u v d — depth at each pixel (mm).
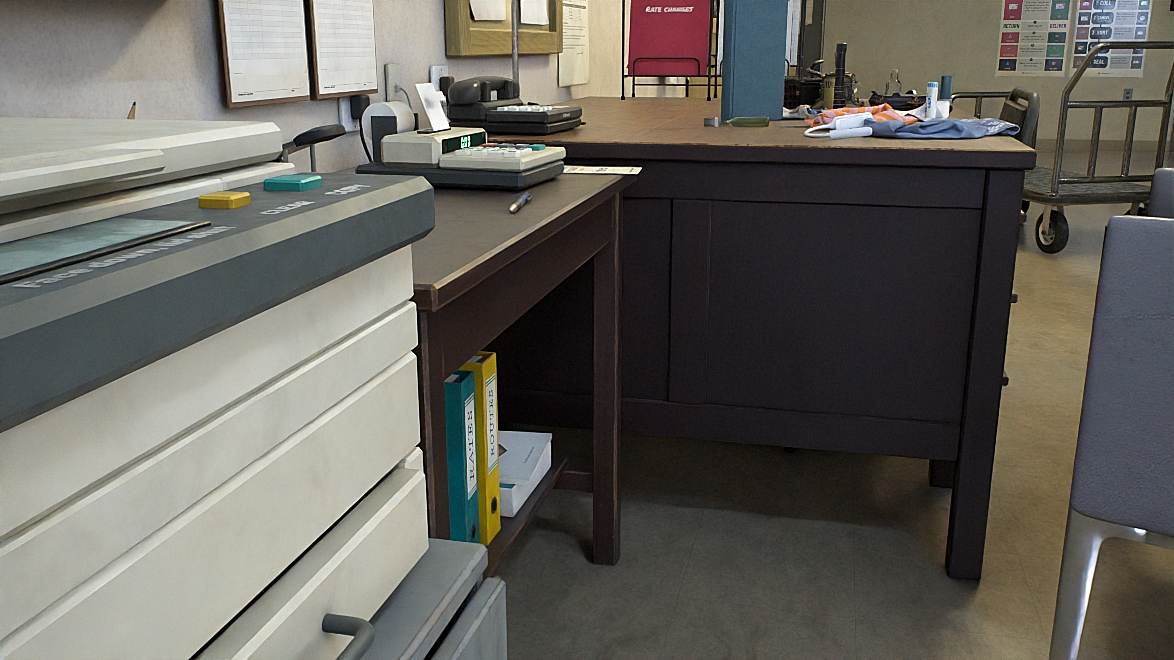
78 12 1151
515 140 1848
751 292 1847
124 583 456
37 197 519
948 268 1757
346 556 635
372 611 678
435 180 1501
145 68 1267
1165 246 1324
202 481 509
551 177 1591
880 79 9679
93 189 560
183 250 464
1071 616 1506
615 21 3849
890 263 1777
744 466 2380
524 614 1763
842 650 1657
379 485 728
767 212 1804
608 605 1791
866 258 1785
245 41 1431
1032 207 6148
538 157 1512
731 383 1899
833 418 1863
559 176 1650
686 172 1811
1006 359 3185
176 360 483
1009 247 1710
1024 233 5304
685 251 1848
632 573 1899
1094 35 9168
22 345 363
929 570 1909
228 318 487
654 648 1663
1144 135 9280
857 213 1769
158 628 482
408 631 697
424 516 758
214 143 663
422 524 756
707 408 1914
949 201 1721
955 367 1797
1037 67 9340
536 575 1892
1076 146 9429
